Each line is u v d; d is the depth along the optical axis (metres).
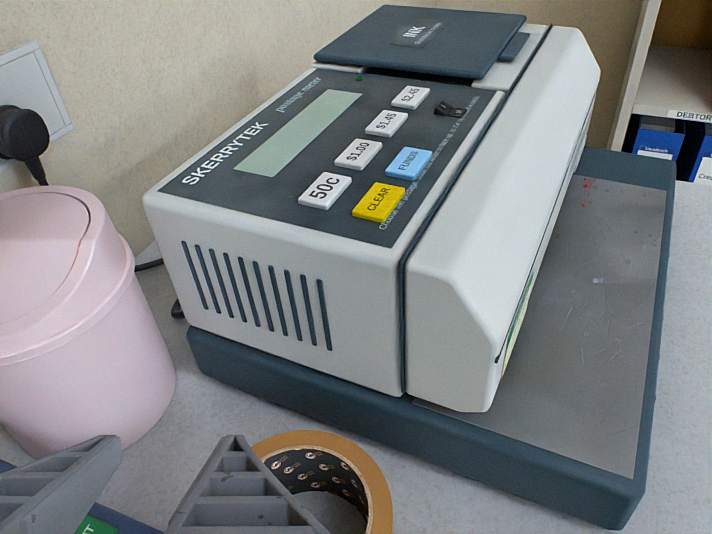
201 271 0.330
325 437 0.318
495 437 0.305
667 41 1.126
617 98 1.263
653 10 0.840
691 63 1.056
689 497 0.327
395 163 0.313
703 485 0.332
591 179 0.490
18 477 0.106
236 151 0.342
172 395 0.406
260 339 0.349
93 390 0.334
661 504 0.325
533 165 0.334
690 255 0.490
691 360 0.403
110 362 0.335
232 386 0.412
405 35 0.462
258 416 0.391
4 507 0.096
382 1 0.997
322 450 0.311
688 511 0.321
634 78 0.912
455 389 0.293
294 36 0.753
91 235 0.310
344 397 0.339
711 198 0.553
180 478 0.358
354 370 0.324
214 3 0.592
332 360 0.328
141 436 0.381
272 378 0.363
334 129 0.356
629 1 1.133
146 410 0.376
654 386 0.326
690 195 0.559
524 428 0.306
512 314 0.279
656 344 0.348
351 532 0.325
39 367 0.305
